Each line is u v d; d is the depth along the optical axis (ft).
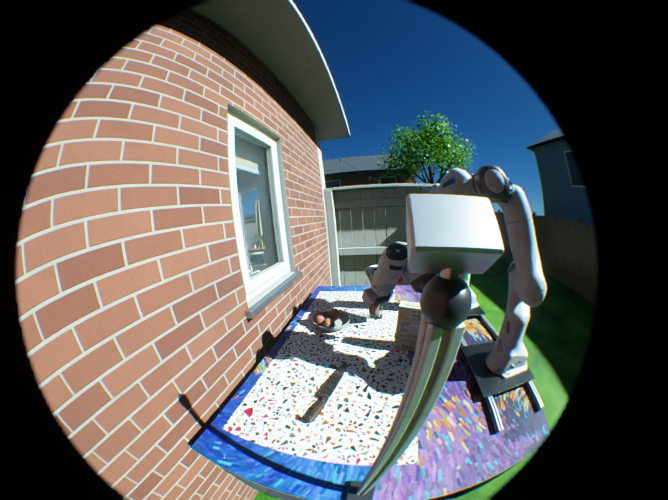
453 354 0.238
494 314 6.408
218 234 2.114
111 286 0.895
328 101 4.607
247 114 2.382
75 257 0.576
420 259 0.224
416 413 0.308
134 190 1.028
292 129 4.262
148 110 0.857
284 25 1.209
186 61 0.890
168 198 1.396
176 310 1.521
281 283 3.667
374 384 1.852
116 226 0.919
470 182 1.224
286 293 3.929
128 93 0.529
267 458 1.073
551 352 2.195
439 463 0.683
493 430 0.660
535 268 0.818
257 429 1.395
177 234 1.547
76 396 0.324
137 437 0.693
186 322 1.624
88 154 0.480
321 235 6.784
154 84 0.735
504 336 1.234
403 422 0.307
